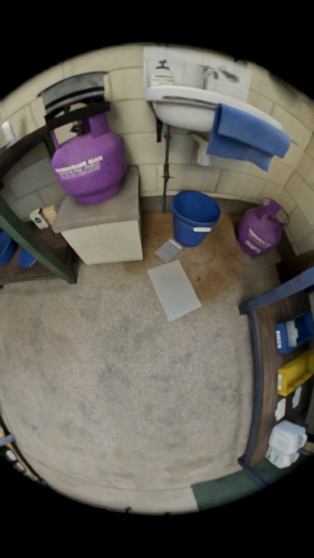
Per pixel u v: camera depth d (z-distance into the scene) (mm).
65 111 209
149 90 155
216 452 416
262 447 279
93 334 727
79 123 256
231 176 732
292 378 461
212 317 772
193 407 583
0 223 272
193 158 637
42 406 508
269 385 473
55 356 662
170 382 644
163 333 741
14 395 484
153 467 375
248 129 168
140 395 613
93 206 532
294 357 514
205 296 815
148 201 940
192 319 768
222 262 897
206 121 225
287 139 149
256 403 475
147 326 753
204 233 776
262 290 830
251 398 574
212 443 460
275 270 888
